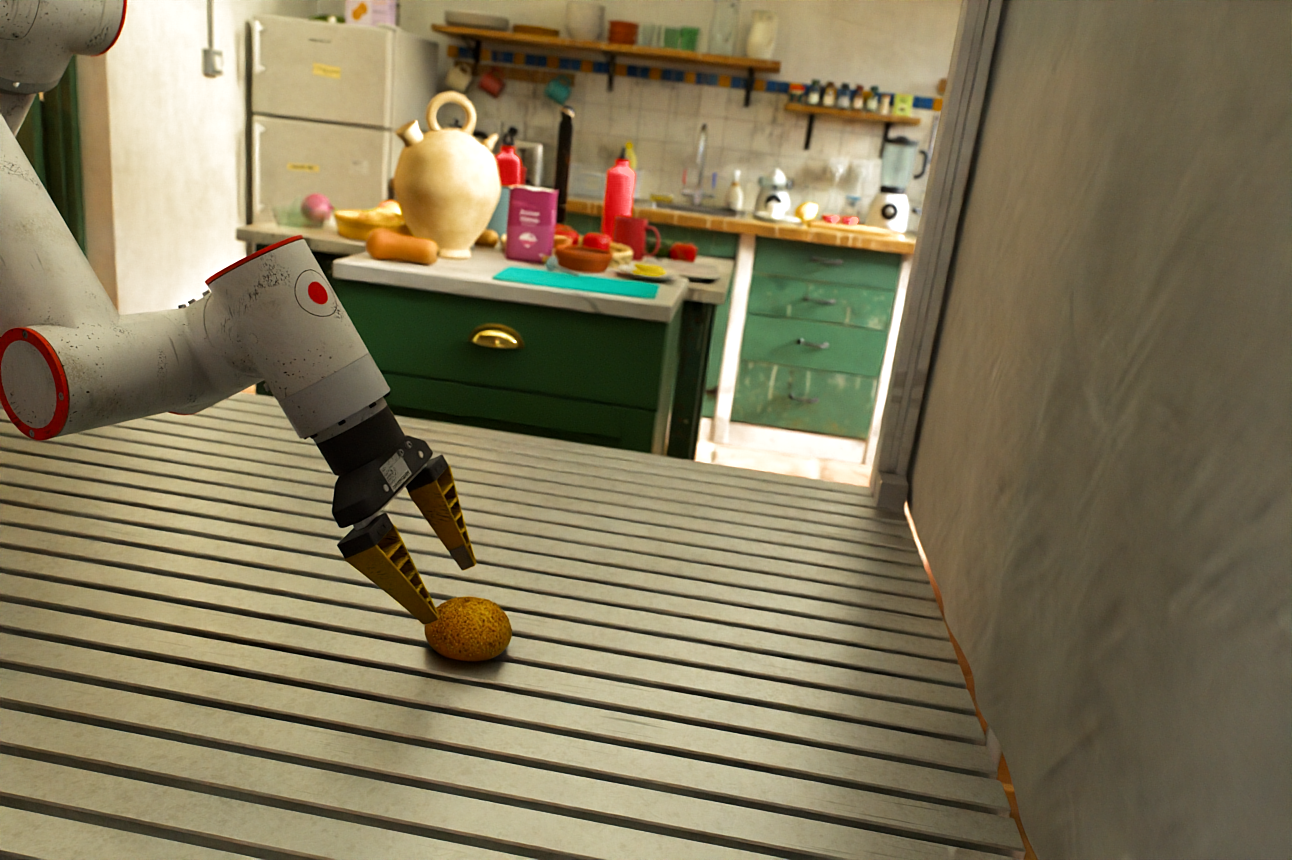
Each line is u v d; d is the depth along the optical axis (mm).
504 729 708
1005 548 816
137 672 725
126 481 1060
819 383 3822
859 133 4091
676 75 4122
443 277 1714
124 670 725
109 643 757
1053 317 778
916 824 658
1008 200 970
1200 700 466
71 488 1027
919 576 1053
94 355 670
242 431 1255
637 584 959
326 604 853
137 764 628
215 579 875
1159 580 528
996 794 699
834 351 3779
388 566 719
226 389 769
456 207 1837
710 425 3932
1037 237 838
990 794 699
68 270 692
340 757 658
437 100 1844
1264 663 413
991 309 974
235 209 3816
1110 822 545
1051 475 720
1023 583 748
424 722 705
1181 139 582
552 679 779
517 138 4255
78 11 856
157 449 1161
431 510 829
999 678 774
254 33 3620
